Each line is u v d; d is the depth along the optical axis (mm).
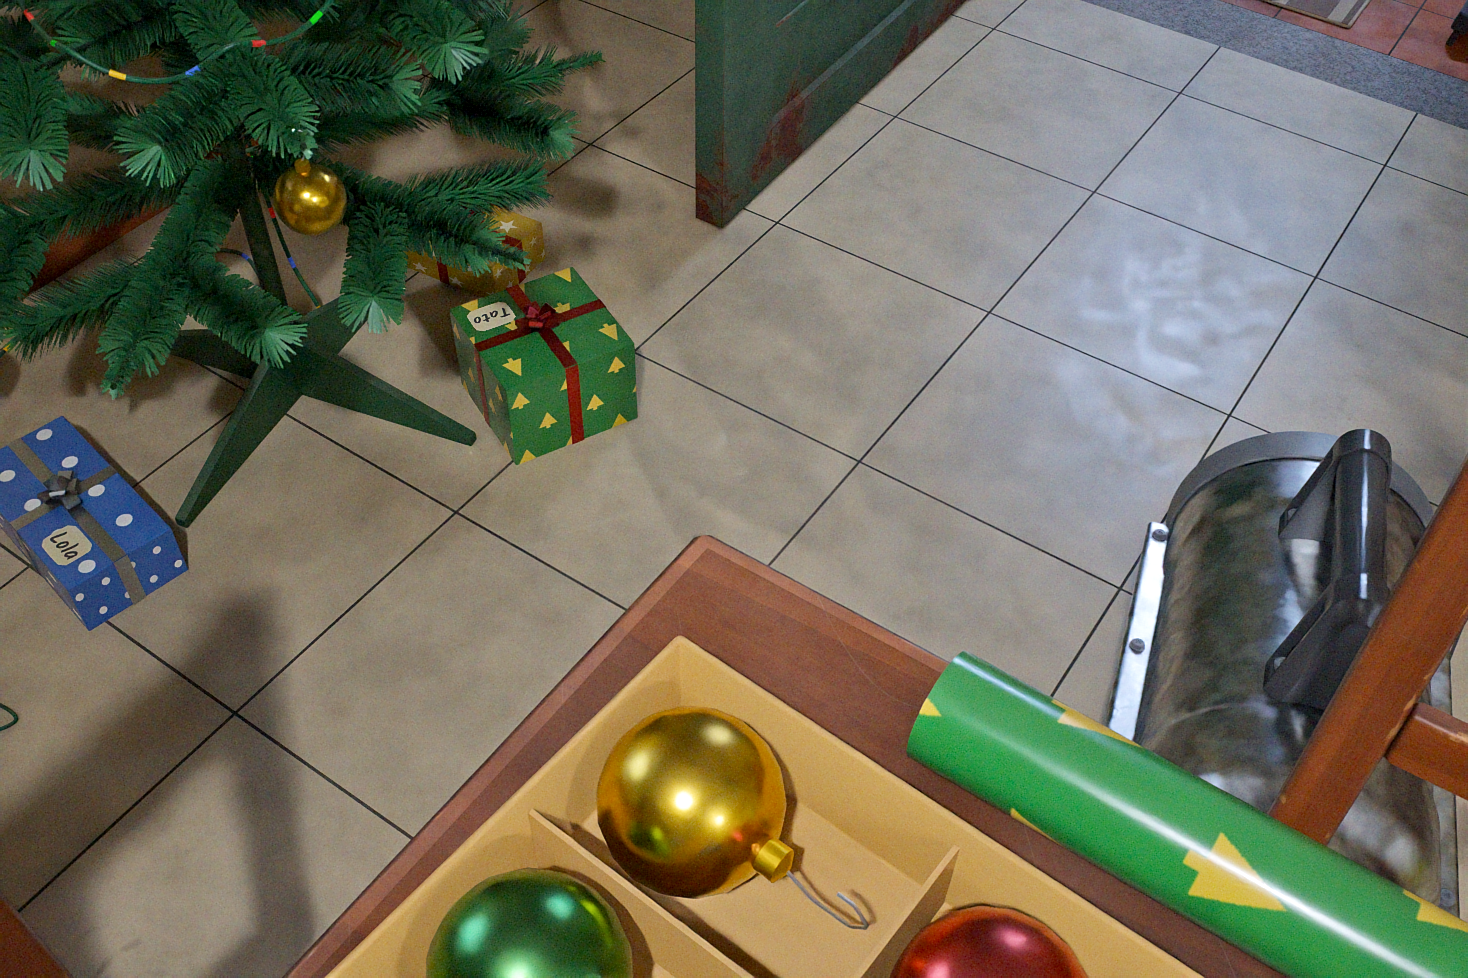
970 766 461
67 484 1482
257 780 1346
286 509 1582
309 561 1532
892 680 516
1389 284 1889
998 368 1760
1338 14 2377
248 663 1439
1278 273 1900
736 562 553
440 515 1580
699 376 1741
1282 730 966
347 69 1192
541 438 1625
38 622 1469
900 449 1661
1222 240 1947
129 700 1405
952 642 1472
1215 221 1977
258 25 1968
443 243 1327
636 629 530
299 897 1265
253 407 1617
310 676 1429
